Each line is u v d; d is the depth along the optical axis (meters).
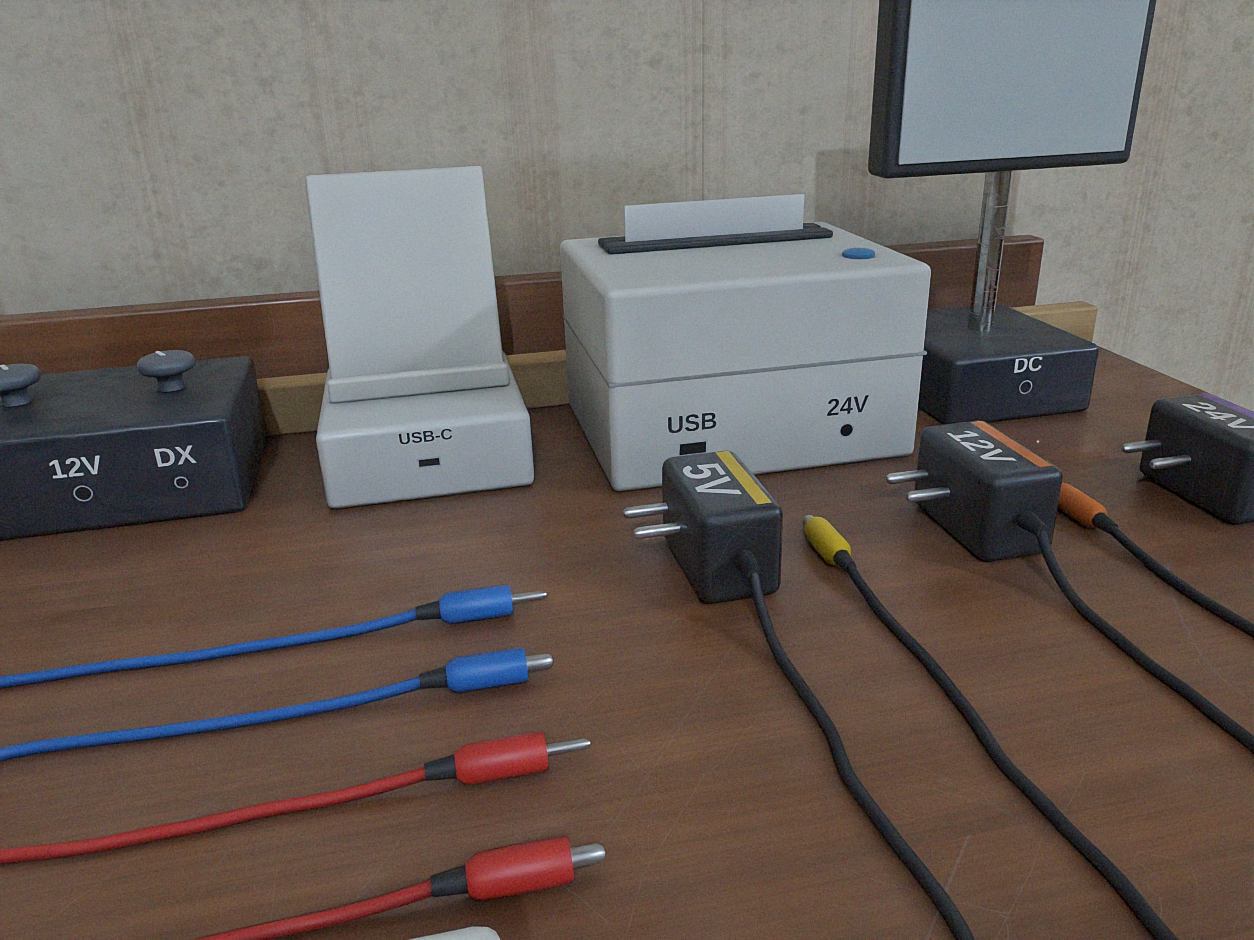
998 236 0.546
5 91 0.570
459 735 0.313
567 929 0.244
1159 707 0.316
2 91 0.570
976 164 0.522
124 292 0.627
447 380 0.493
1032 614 0.367
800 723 0.313
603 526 0.443
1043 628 0.359
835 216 0.717
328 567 0.415
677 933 0.242
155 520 0.457
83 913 0.252
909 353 0.479
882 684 0.331
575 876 0.259
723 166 0.683
